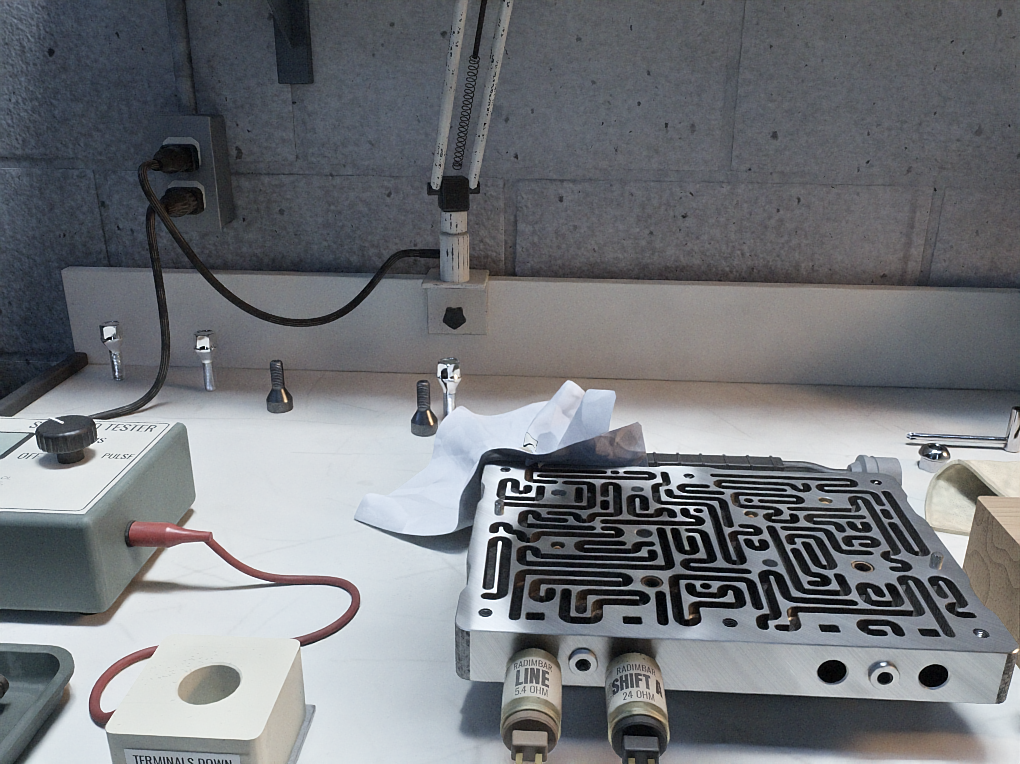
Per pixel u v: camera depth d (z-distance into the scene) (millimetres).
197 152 820
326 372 919
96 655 499
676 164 852
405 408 833
